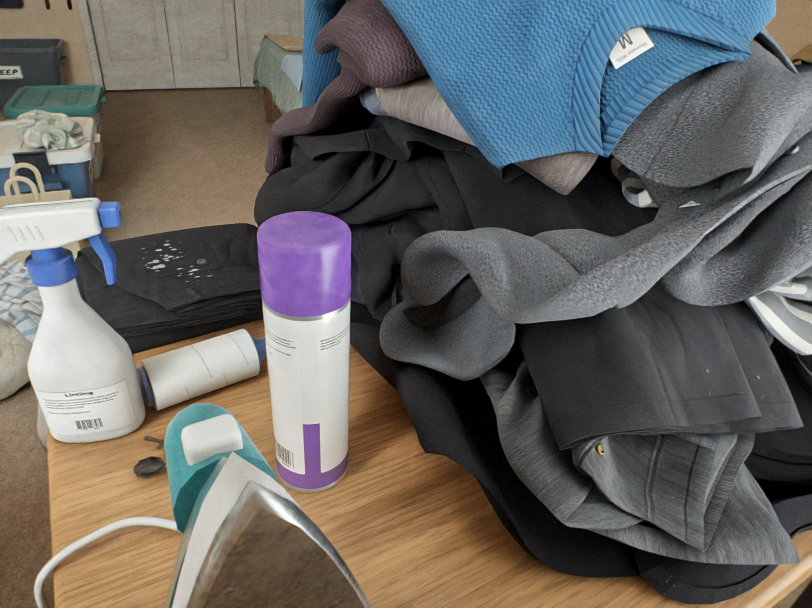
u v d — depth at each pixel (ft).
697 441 1.454
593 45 1.456
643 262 1.270
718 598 1.358
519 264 1.454
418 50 1.509
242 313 2.148
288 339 1.299
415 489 1.612
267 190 2.220
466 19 1.507
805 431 1.874
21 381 5.079
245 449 0.752
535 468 1.290
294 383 1.367
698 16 1.468
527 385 1.534
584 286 1.291
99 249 1.429
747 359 1.524
